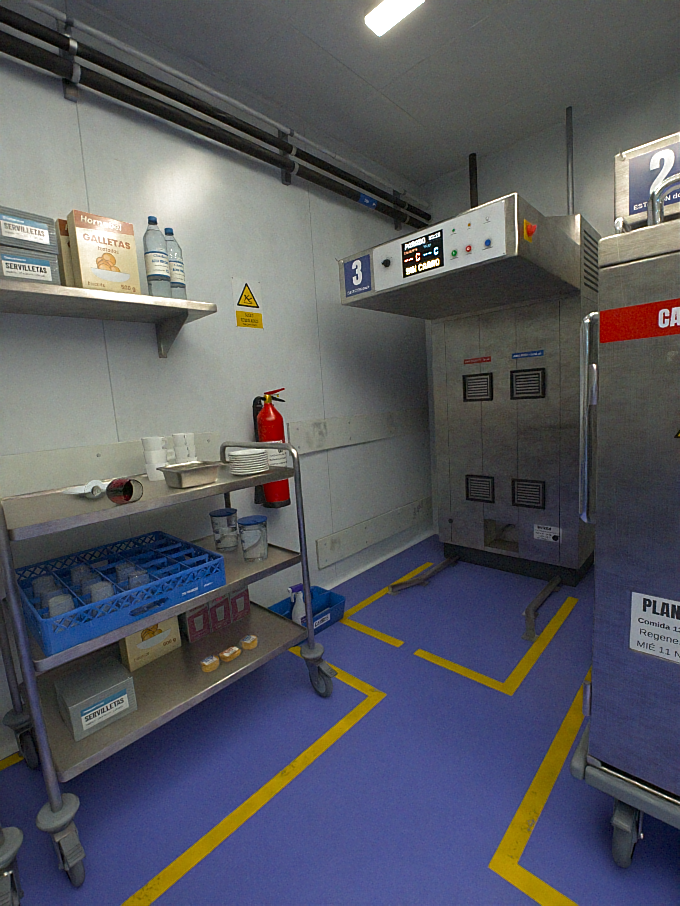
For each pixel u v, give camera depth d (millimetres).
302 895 931
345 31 1686
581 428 897
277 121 2108
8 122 1330
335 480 2538
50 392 1460
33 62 1307
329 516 2514
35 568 1352
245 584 1352
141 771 1295
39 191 1404
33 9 1355
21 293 1166
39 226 1219
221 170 1896
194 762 1320
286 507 2268
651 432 775
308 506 2386
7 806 1191
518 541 2452
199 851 1042
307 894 932
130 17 1546
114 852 1049
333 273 2448
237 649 1458
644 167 1173
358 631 2021
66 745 1089
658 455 773
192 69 1770
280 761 1304
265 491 2044
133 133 1613
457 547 2776
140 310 1473
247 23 1616
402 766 1256
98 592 1138
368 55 1818
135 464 1665
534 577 2445
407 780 1207
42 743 955
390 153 2596
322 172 2348
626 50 1855
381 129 2351
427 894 915
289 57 1800
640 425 786
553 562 2328
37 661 947
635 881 902
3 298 1197
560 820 1055
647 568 810
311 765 1282
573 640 1818
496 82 2029
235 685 1684
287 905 913
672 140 1122
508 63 1908
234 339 1989
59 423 1484
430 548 3045
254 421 1981
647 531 802
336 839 1053
